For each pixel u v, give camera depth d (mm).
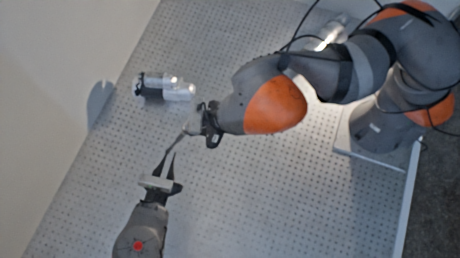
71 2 1132
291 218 1403
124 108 1568
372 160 1486
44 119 1199
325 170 1475
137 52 1672
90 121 1507
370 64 737
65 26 1143
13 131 1073
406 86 978
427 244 2205
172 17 1747
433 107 1071
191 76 1629
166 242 1367
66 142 1380
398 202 1430
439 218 2263
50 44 1102
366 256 1355
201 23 1735
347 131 1527
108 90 1570
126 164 1476
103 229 1382
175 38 1702
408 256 2179
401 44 800
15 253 1297
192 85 1527
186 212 1408
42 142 1231
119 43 1524
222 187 1452
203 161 1484
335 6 1731
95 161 1481
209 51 1678
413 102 1073
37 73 1089
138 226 899
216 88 1607
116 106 1571
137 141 1513
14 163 1126
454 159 2405
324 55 745
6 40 932
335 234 1383
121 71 1630
